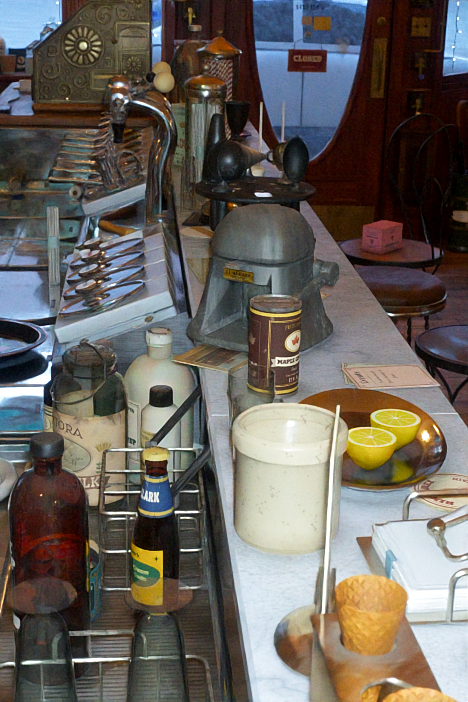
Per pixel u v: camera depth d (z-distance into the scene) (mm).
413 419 1306
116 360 1916
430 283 3226
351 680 720
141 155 3380
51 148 4025
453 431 1384
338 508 1103
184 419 1828
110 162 3123
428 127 6812
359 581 775
